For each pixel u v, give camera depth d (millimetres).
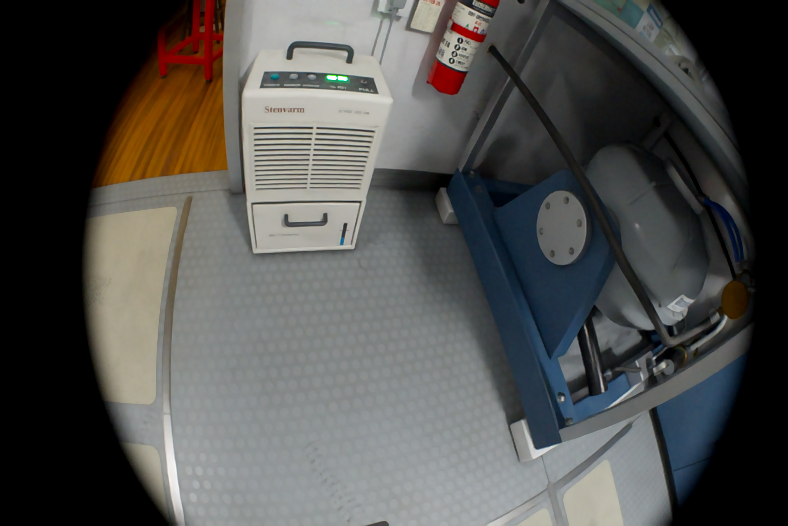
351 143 650
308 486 592
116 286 591
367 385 783
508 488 741
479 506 691
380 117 623
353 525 575
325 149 644
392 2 580
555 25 748
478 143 983
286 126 557
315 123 577
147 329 595
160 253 713
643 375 852
